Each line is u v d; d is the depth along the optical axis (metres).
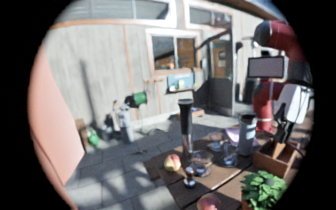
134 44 2.641
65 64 2.130
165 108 3.280
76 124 2.053
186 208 0.429
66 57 2.119
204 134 2.430
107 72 2.513
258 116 0.914
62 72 2.137
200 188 0.509
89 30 2.202
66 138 0.217
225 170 0.591
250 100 4.030
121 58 2.582
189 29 3.154
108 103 2.637
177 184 0.542
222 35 2.896
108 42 2.406
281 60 0.752
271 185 0.292
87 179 1.483
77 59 2.216
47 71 0.190
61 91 2.188
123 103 2.779
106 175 1.560
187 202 0.452
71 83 2.247
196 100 3.697
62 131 0.209
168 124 3.044
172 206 1.117
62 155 0.197
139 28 2.616
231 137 0.843
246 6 3.747
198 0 3.101
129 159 1.875
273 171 0.505
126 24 2.483
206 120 3.085
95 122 2.580
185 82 3.348
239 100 4.613
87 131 2.539
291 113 0.300
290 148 0.604
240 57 4.237
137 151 2.068
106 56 2.444
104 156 1.974
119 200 1.199
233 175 0.558
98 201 1.176
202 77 3.634
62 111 0.218
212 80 3.593
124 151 2.090
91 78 2.398
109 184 1.412
